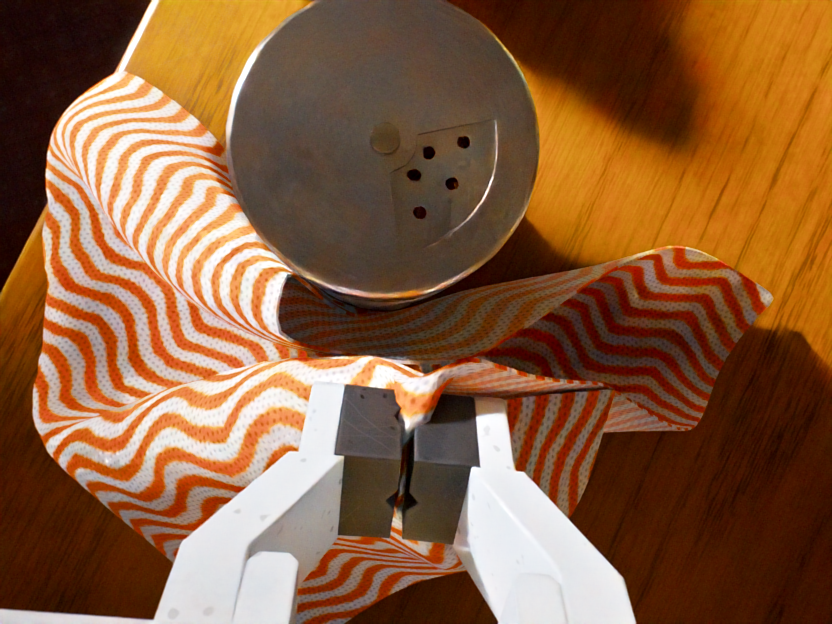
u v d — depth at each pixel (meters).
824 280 0.252
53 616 0.062
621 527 0.244
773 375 0.250
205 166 0.196
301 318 0.193
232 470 0.153
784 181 0.252
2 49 0.958
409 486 0.098
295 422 0.134
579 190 0.247
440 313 0.185
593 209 0.247
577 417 0.151
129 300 0.231
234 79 0.240
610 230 0.247
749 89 0.252
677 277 0.233
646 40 0.250
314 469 0.090
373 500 0.098
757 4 0.254
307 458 0.091
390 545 0.155
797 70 0.254
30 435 0.232
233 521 0.080
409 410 0.101
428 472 0.095
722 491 0.247
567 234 0.246
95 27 0.967
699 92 0.251
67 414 0.206
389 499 0.100
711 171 0.251
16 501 0.231
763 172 0.252
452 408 0.104
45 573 0.231
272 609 0.072
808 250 0.252
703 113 0.251
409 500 0.101
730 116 0.252
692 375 0.244
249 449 0.145
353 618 0.237
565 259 0.246
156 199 0.174
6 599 0.230
